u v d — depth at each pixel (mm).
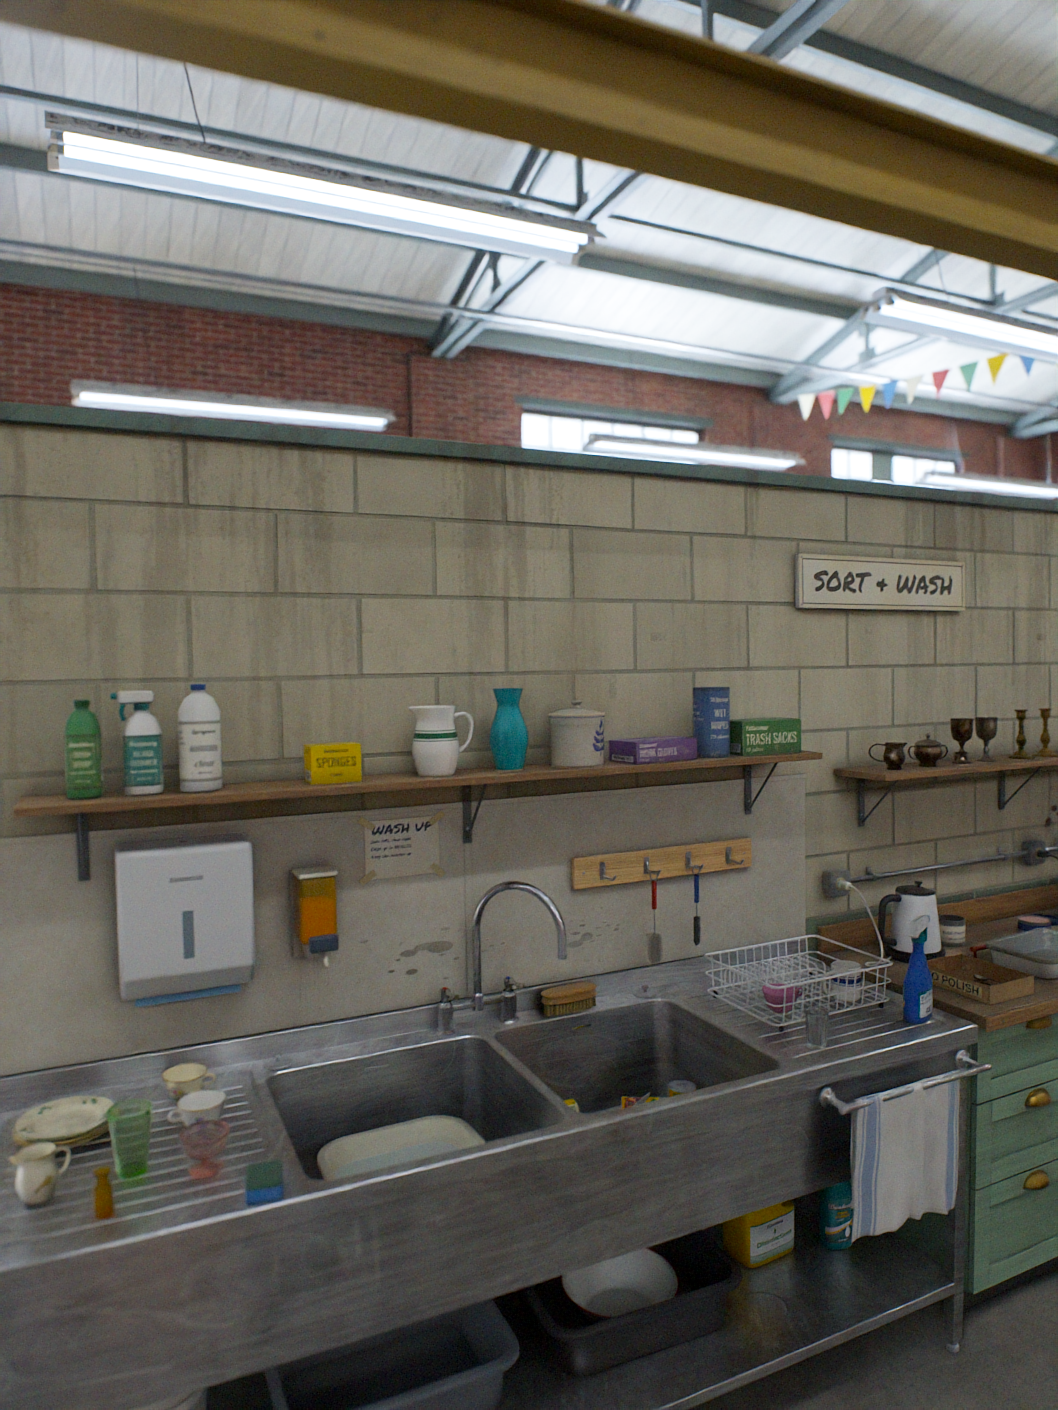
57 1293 1469
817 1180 2147
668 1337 2171
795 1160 2116
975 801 3286
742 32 6483
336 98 1043
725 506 2790
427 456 2391
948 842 3229
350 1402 2022
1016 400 10926
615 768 2412
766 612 2866
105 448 2067
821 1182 2152
